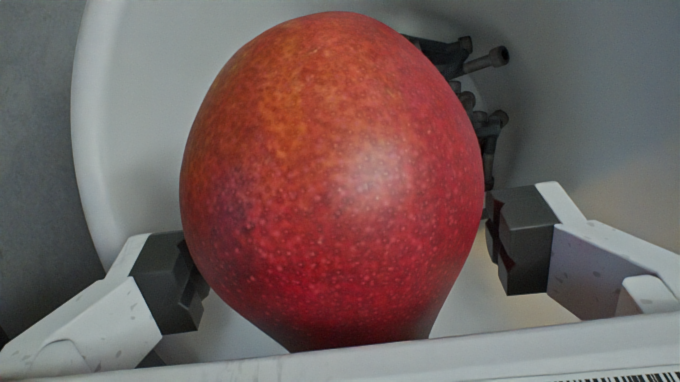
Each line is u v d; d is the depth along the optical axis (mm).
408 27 441
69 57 465
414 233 81
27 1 460
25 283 500
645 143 265
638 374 53
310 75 82
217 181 83
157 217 222
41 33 464
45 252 494
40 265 496
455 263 92
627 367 54
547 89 372
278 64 84
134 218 206
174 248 104
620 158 287
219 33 269
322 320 86
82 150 190
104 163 194
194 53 252
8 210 490
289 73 83
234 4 266
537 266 97
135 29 197
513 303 303
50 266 496
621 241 83
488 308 312
